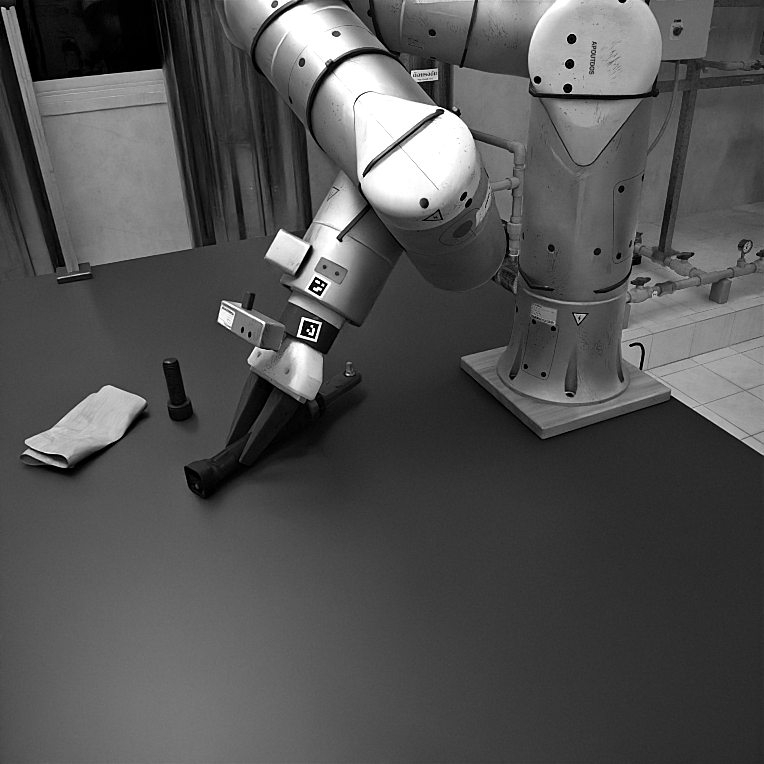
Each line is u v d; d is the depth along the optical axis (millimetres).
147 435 791
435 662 515
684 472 699
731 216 3573
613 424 778
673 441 746
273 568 604
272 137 1878
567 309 743
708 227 3425
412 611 558
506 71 744
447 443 758
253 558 616
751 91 3404
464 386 861
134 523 661
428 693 492
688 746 448
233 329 681
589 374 777
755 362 2535
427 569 598
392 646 529
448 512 660
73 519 668
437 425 789
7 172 1658
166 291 1164
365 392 857
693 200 3582
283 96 651
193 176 1930
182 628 550
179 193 2519
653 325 2489
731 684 486
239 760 452
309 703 488
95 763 451
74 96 2231
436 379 879
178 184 2502
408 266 1224
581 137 645
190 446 769
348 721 475
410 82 590
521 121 2956
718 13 3107
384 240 691
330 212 691
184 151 1910
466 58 733
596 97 618
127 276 1232
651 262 3029
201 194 1945
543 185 698
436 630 541
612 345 778
